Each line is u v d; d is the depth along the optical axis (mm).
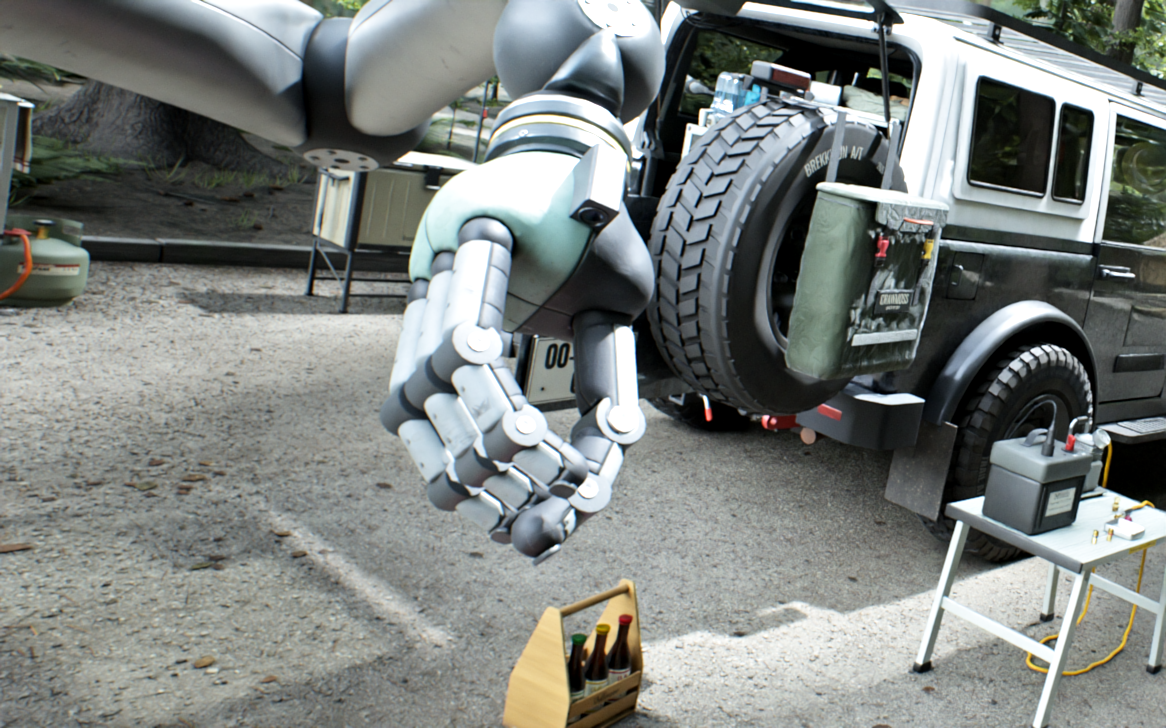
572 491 406
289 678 2479
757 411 2809
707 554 3622
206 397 4050
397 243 5702
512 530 411
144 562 2860
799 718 2766
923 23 3594
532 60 513
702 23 4069
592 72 501
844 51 4710
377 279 6029
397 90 671
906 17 3639
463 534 3379
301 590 2855
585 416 454
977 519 3051
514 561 3281
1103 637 3662
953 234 3680
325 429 3977
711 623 3167
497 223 430
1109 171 4460
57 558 2835
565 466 405
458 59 632
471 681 2612
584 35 514
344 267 6505
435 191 5798
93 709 2306
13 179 6401
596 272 459
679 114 4480
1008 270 3946
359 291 6099
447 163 5889
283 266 6241
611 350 465
